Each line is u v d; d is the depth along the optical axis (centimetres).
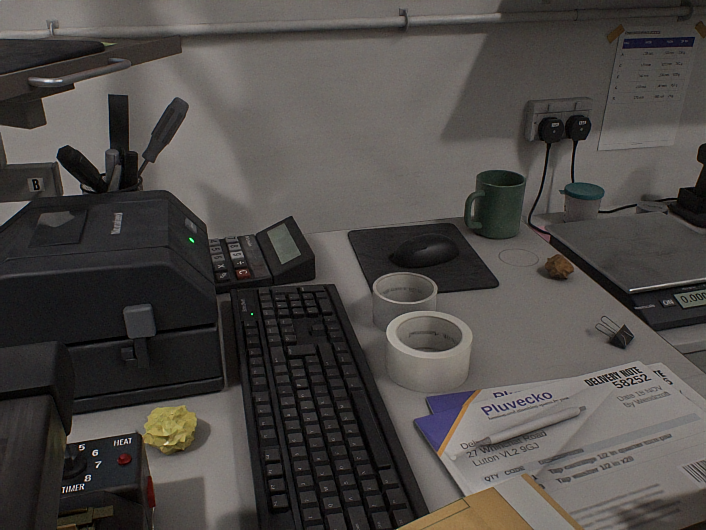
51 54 75.5
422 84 137.3
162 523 58.1
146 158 93.6
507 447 65.4
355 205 146.1
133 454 53.9
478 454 64.6
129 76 122.4
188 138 130.2
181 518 58.5
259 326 82.1
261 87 129.3
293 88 131.0
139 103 125.0
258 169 136.7
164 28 118.0
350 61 131.4
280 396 69.9
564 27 139.5
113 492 50.7
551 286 95.7
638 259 120.7
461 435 67.0
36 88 70.1
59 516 46.8
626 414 69.8
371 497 57.7
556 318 87.9
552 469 62.8
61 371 38.9
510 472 62.5
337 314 86.2
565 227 133.5
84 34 115.1
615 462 63.6
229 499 60.5
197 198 136.2
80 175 83.7
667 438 66.5
